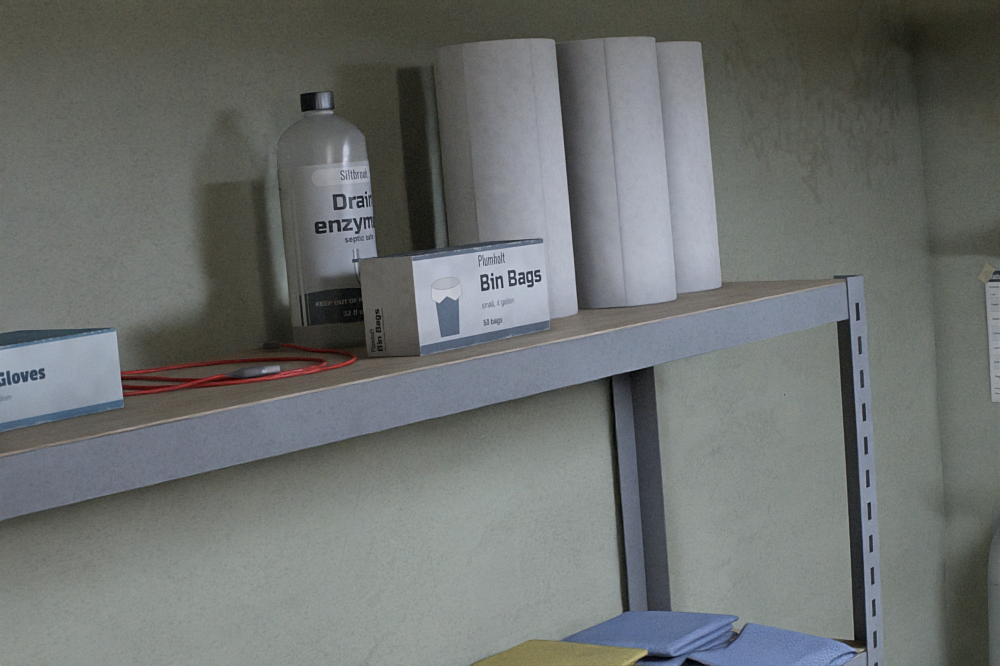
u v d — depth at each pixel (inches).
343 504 70.87
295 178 63.02
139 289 62.89
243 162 66.74
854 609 78.51
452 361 55.67
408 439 73.82
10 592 58.44
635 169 70.66
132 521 62.60
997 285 108.52
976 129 108.06
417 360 56.79
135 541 62.70
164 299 63.79
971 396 110.86
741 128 93.92
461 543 76.39
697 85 75.89
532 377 58.57
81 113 60.80
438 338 58.77
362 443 71.72
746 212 94.23
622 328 62.62
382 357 58.78
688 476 89.87
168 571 63.87
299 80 68.97
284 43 68.33
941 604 113.19
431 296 58.49
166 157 63.82
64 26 60.14
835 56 102.14
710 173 76.85
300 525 69.03
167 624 63.79
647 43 70.95
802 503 98.82
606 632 79.47
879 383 106.02
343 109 70.86
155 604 63.37
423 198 74.54
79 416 49.19
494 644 78.08
